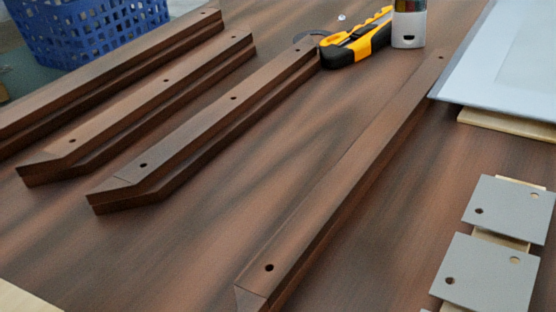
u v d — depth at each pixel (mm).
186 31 545
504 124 412
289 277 276
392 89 469
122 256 310
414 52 530
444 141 401
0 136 393
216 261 306
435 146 396
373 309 276
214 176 371
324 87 474
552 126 408
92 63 523
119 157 392
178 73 460
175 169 362
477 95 422
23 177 358
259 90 434
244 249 313
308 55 493
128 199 339
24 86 1715
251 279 269
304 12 625
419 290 286
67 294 288
